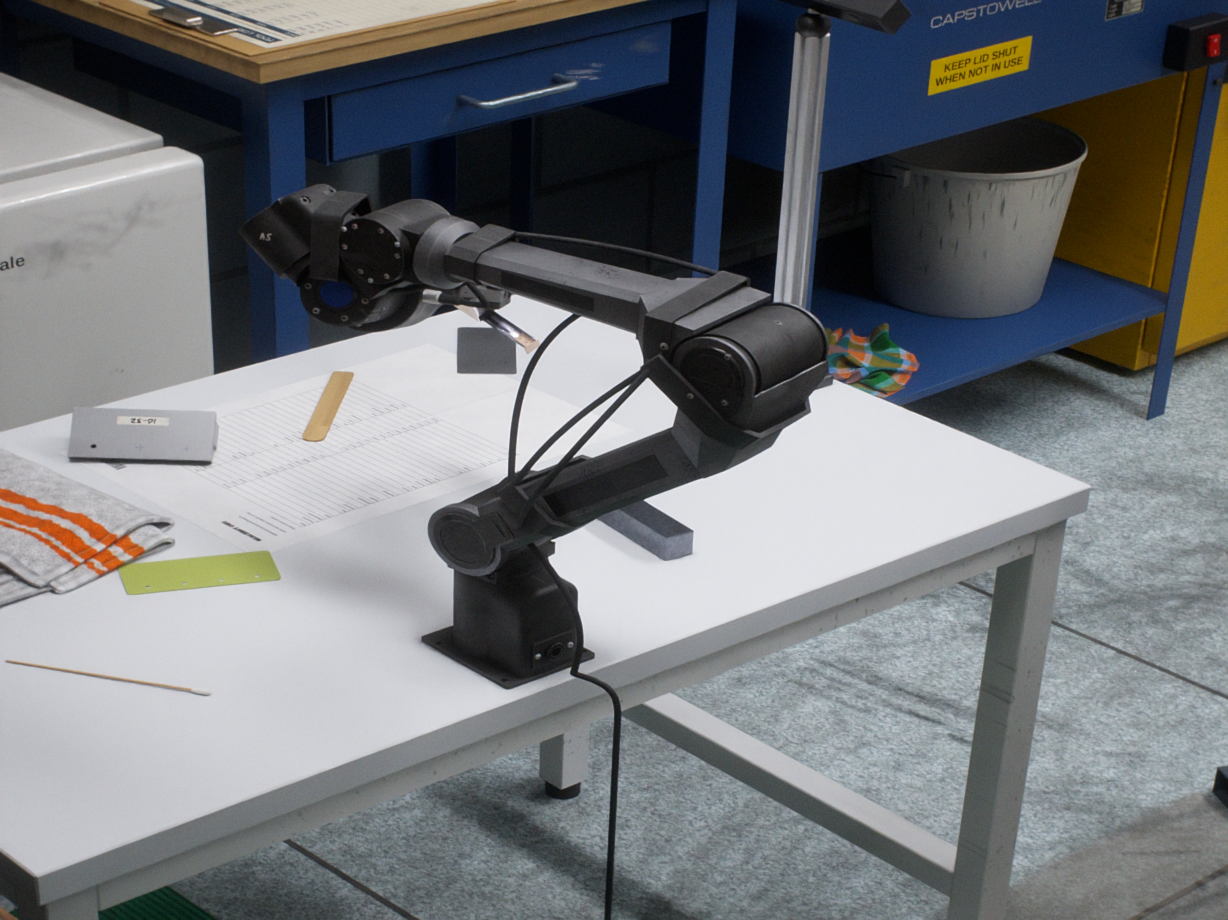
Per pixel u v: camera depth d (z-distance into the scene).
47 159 2.553
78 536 2.100
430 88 2.750
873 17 2.179
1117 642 3.310
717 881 2.835
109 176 2.529
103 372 2.623
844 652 3.272
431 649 2.002
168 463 2.270
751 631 2.078
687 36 3.186
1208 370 4.057
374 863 2.849
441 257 1.835
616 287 1.766
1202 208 3.856
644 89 3.272
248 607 2.053
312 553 2.133
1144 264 3.914
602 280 1.776
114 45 2.762
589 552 2.146
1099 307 3.767
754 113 3.157
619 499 1.837
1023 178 3.572
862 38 3.105
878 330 3.626
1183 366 4.068
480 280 1.824
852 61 3.112
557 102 2.875
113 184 2.529
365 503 2.212
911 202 3.629
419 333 2.529
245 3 2.704
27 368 2.561
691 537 2.137
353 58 2.615
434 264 1.836
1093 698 3.188
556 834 2.906
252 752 1.869
